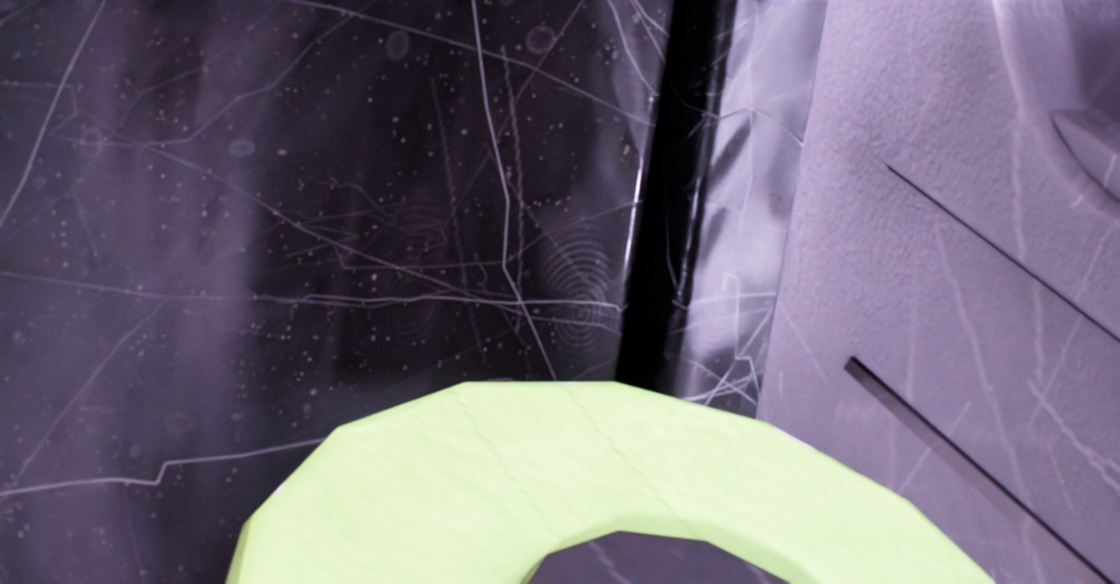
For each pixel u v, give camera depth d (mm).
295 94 288
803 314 238
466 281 304
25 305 285
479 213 302
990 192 210
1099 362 200
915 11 219
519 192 302
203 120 285
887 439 225
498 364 310
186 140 285
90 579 300
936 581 51
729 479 51
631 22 300
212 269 292
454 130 297
